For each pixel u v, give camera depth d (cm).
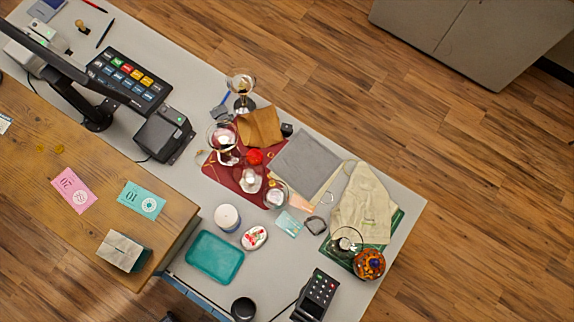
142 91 142.8
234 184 138.3
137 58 151.2
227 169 139.7
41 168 118.3
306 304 114.1
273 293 128.7
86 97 146.5
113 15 156.3
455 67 241.8
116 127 143.4
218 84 148.8
